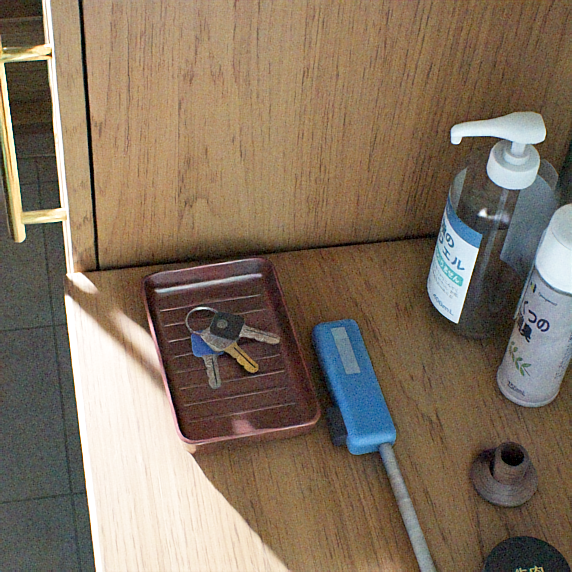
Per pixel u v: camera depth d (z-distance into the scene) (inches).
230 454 36.34
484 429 37.17
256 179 38.22
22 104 93.81
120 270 39.95
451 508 35.65
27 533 74.17
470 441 36.92
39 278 84.76
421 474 36.23
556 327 34.74
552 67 36.61
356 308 39.48
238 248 40.53
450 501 35.78
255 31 33.84
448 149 38.56
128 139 36.12
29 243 86.41
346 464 36.32
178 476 35.87
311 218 39.98
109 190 37.58
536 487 35.95
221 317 38.54
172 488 35.65
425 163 38.87
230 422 36.76
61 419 78.64
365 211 40.13
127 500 35.38
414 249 40.92
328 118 36.74
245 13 33.33
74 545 73.86
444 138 38.16
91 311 39.00
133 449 36.31
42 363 80.93
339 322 38.14
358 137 37.54
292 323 37.97
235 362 37.90
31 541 73.89
